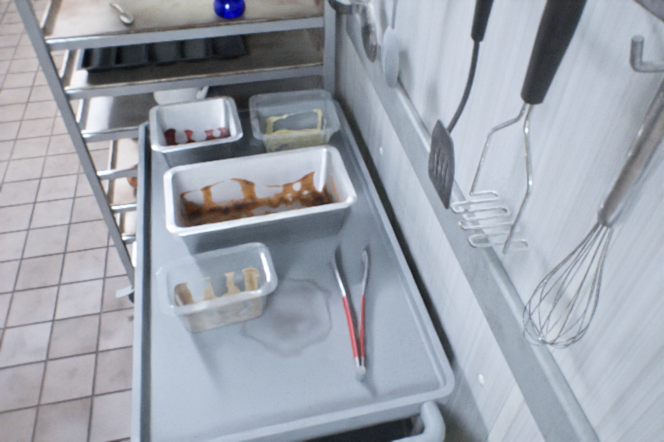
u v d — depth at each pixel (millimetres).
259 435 740
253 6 1366
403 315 903
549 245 560
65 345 1809
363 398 802
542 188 558
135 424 750
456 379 901
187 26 1244
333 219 979
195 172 1013
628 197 356
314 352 854
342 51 1401
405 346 863
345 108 1466
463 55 697
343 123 1239
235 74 1349
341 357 848
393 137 1059
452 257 838
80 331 1847
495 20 603
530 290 613
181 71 1391
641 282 434
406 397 780
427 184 849
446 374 805
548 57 416
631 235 438
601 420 515
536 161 562
